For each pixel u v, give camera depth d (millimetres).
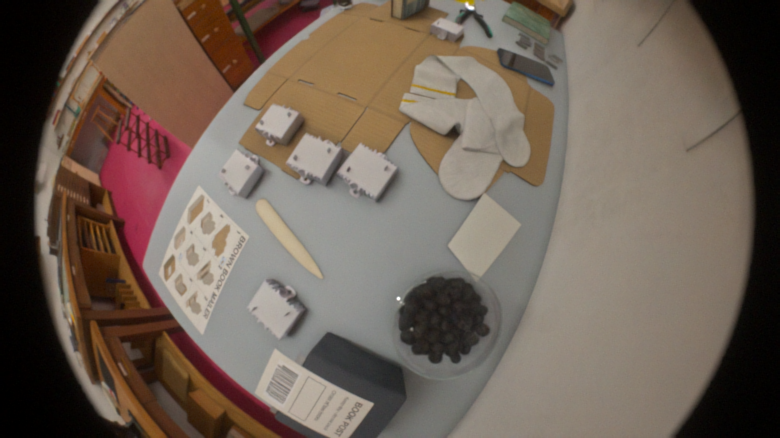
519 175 308
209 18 663
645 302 88
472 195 291
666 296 67
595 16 254
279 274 261
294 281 260
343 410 158
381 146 309
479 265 273
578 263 205
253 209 281
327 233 278
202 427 424
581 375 113
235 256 262
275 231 271
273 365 166
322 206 287
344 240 277
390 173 276
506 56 375
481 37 404
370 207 289
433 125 307
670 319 53
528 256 281
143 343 590
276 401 154
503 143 311
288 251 270
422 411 220
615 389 68
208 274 251
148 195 1056
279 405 153
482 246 279
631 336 86
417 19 405
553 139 336
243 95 335
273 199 286
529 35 433
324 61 353
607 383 80
